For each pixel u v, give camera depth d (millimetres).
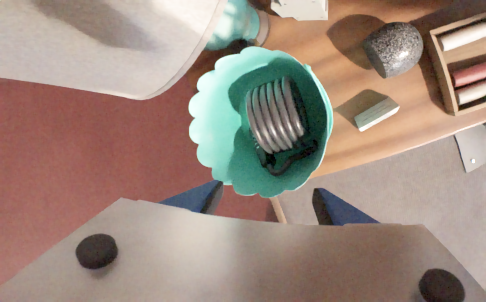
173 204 62
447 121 180
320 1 192
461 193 596
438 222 685
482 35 110
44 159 407
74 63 95
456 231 621
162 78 144
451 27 131
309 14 233
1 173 308
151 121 727
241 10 219
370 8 202
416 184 743
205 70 392
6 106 345
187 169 792
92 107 557
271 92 231
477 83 132
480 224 530
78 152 489
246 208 997
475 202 548
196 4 102
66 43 80
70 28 74
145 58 117
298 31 272
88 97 553
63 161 447
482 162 505
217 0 107
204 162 291
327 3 230
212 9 110
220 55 363
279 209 1224
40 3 55
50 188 400
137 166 629
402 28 152
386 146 242
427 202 716
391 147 237
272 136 237
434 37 148
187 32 114
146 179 640
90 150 519
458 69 151
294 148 250
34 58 76
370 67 229
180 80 920
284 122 221
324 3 210
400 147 229
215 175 286
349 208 59
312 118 298
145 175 642
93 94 569
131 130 650
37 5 55
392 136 234
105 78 122
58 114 464
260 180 288
